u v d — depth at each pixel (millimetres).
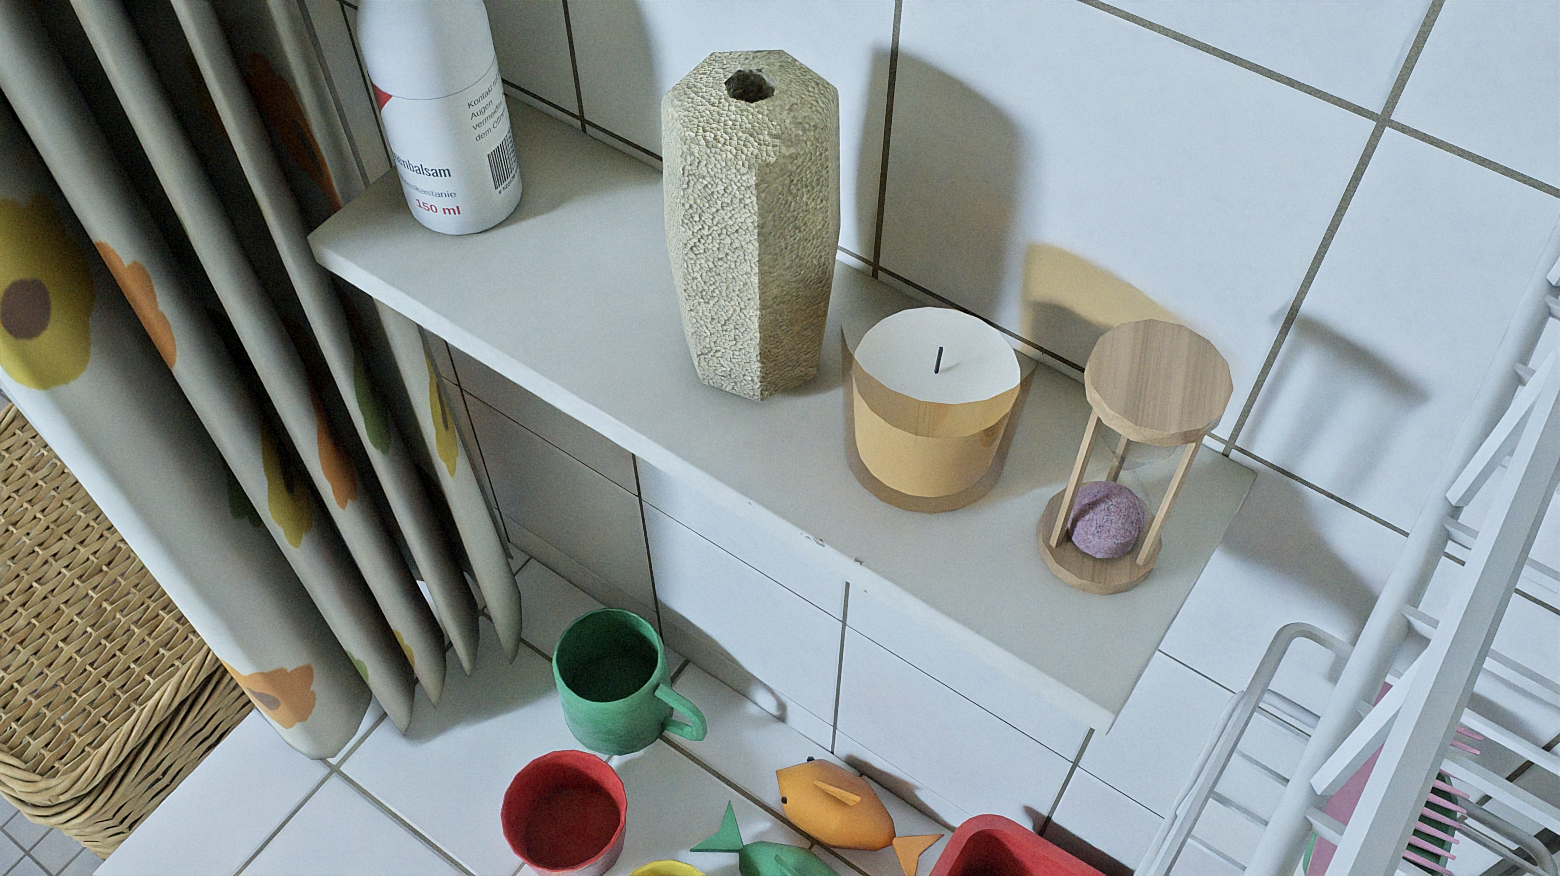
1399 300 389
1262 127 376
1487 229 355
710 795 912
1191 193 408
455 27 470
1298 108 365
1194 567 452
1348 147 364
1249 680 505
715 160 395
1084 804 748
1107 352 387
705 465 478
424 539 802
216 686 997
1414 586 210
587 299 524
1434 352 394
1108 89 399
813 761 892
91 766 935
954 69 430
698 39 495
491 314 520
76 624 1009
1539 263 253
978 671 713
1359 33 339
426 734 939
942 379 444
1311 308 411
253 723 943
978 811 847
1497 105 330
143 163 574
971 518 464
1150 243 432
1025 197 451
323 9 642
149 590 1023
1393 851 132
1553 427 163
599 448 807
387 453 726
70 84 486
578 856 885
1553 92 319
